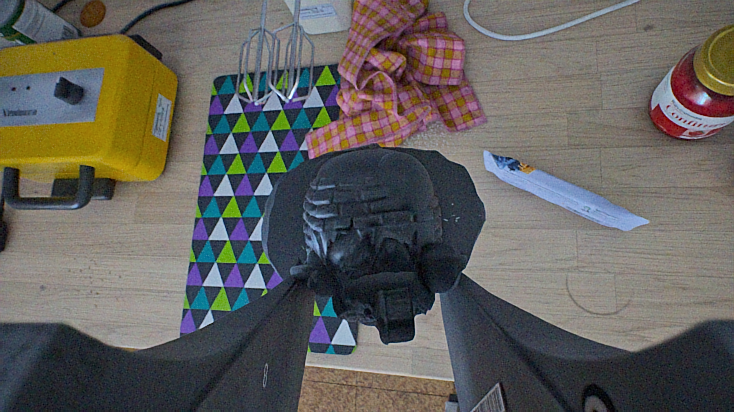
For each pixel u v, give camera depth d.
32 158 0.541
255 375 0.084
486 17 0.538
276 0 0.629
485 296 0.106
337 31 0.591
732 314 0.408
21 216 0.666
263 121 0.584
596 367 0.051
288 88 0.423
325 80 0.573
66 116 0.540
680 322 0.417
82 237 0.627
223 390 0.068
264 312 0.096
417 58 0.527
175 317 0.560
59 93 0.519
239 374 0.075
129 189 0.624
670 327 0.418
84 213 0.636
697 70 0.372
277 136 0.573
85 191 0.538
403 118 0.505
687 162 0.445
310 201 0.118
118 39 0.547
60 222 0.644
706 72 0.362
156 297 0.573
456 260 0.110
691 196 0.438
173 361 0.054
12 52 0.593
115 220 0.618
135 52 0.552
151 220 0.602
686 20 0.476
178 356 0.064
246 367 0.079
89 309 0.597
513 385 0.077
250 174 0.571
